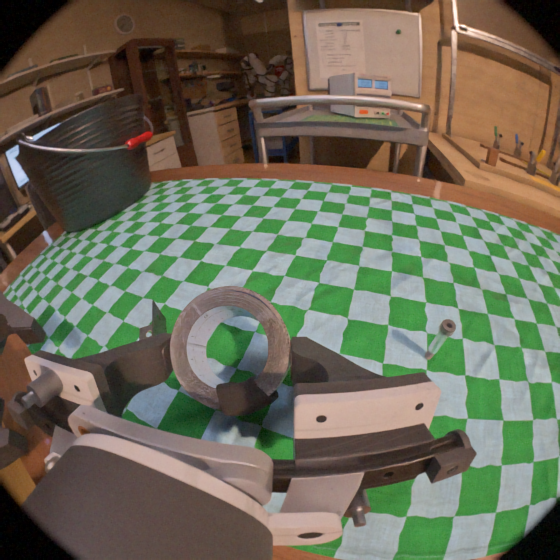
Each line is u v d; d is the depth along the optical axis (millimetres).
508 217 311
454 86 624
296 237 294
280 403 153
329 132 523
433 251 256
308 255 266
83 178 326
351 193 378
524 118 609
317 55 804
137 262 289
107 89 1216
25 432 111
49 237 428
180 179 529
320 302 217
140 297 240
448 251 254
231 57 2687
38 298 255
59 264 318
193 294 237
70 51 821
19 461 469
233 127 2362
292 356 114
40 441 110
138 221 383
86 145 294
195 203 402
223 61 2670
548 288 189
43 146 237
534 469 73
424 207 335
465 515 73
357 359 172
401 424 59
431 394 57
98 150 306
